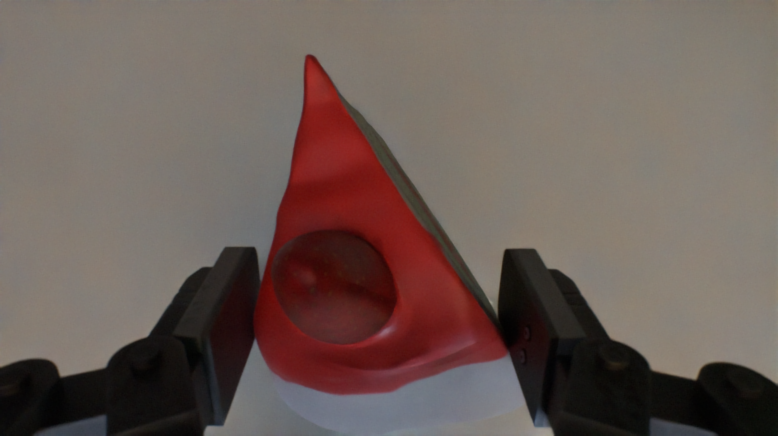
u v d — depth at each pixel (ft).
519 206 1.064
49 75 1.074
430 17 1.125
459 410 0.460
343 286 0.290
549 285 0.349
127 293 1.008
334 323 0.308
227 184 1.050
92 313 1.000
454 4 1.132
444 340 0.373
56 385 0.257
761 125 1.112
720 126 1.108
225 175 1.053
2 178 1.036
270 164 1.060
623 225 1.065
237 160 1.059
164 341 0.285
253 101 1.080
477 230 1.053
